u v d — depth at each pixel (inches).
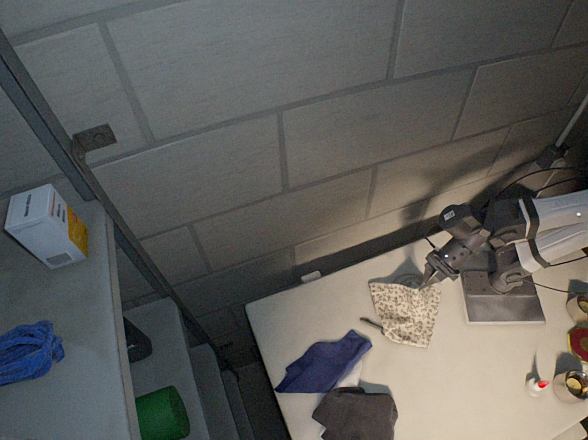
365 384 31.58
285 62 21.94
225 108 23.01
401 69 25.57
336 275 38.52
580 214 24.24
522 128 37.96
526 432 27.91
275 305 36.81
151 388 30.48
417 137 32.48
